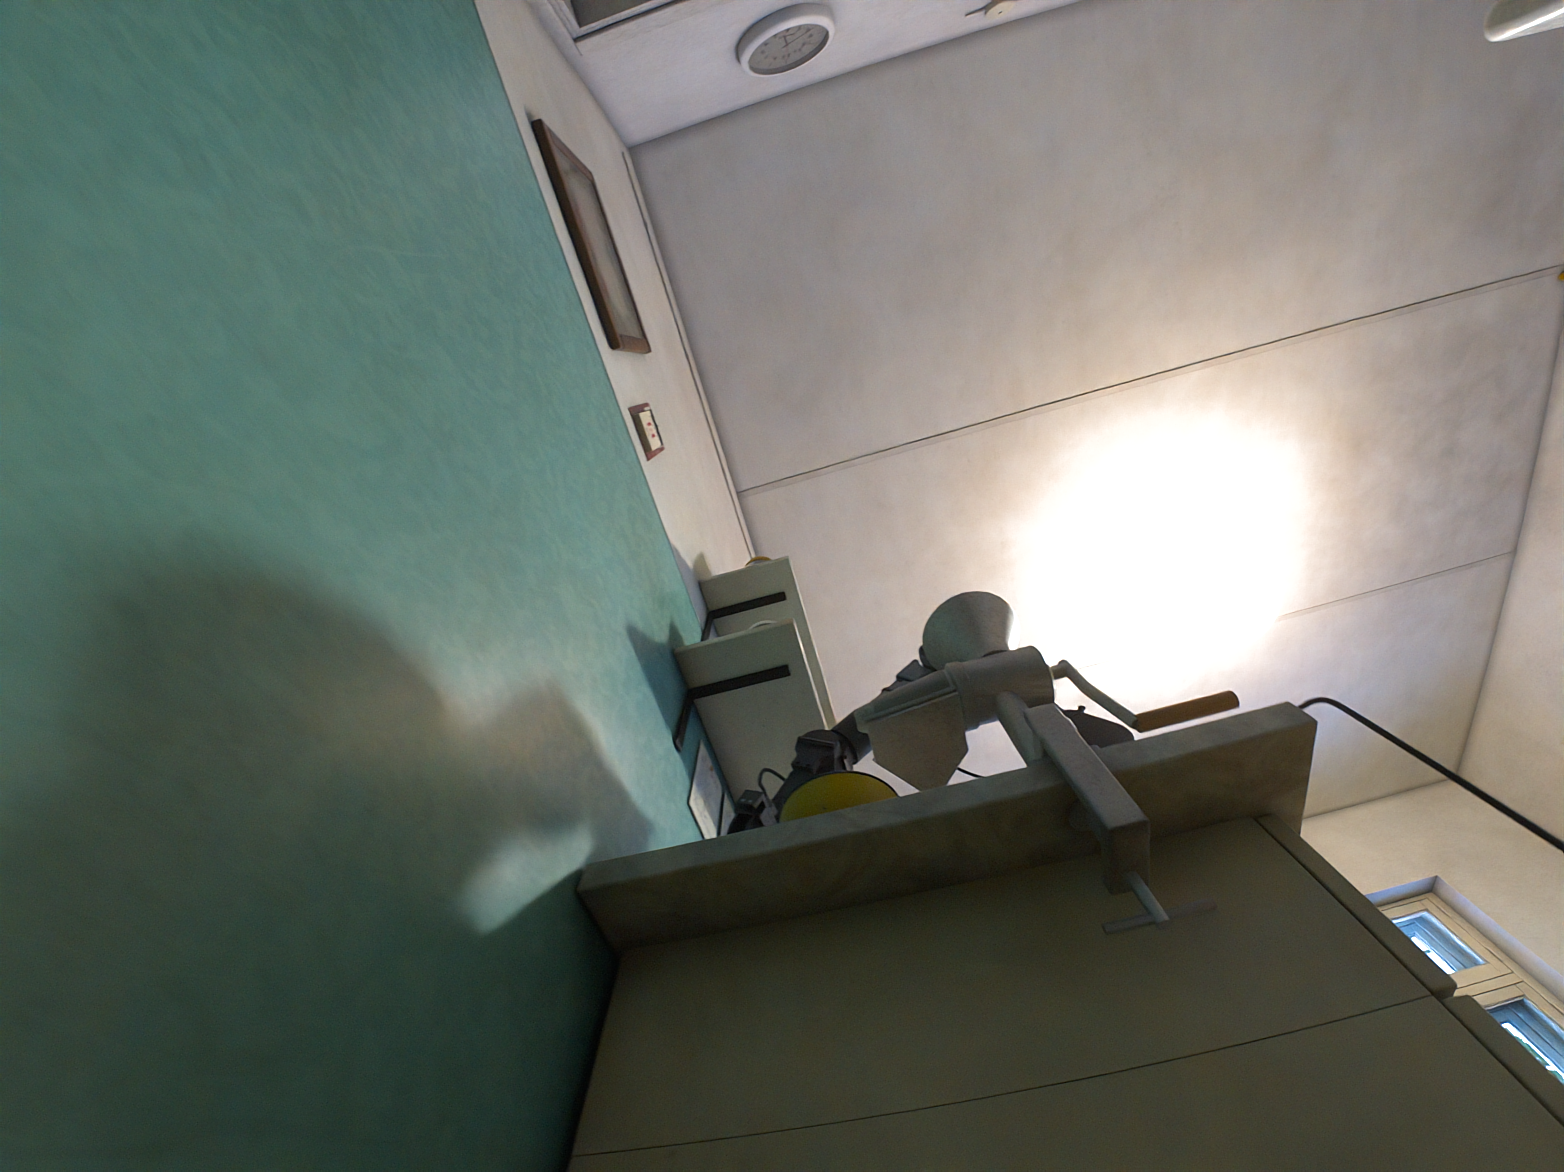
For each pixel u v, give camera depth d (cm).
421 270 47.0
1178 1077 29.8
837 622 243.1
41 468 19.0
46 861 16.6
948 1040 35.1
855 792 49.2
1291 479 219.4
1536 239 184.5
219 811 22.2
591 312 93.2
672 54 134.3
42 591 18.3
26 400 19.0
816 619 242.5
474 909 34.7
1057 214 184.6
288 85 35.9
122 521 21.4
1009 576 235.2
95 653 19.4
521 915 38.8
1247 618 200.3
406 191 47.5
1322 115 172.1
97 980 16.9
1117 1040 32.3
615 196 137.9
